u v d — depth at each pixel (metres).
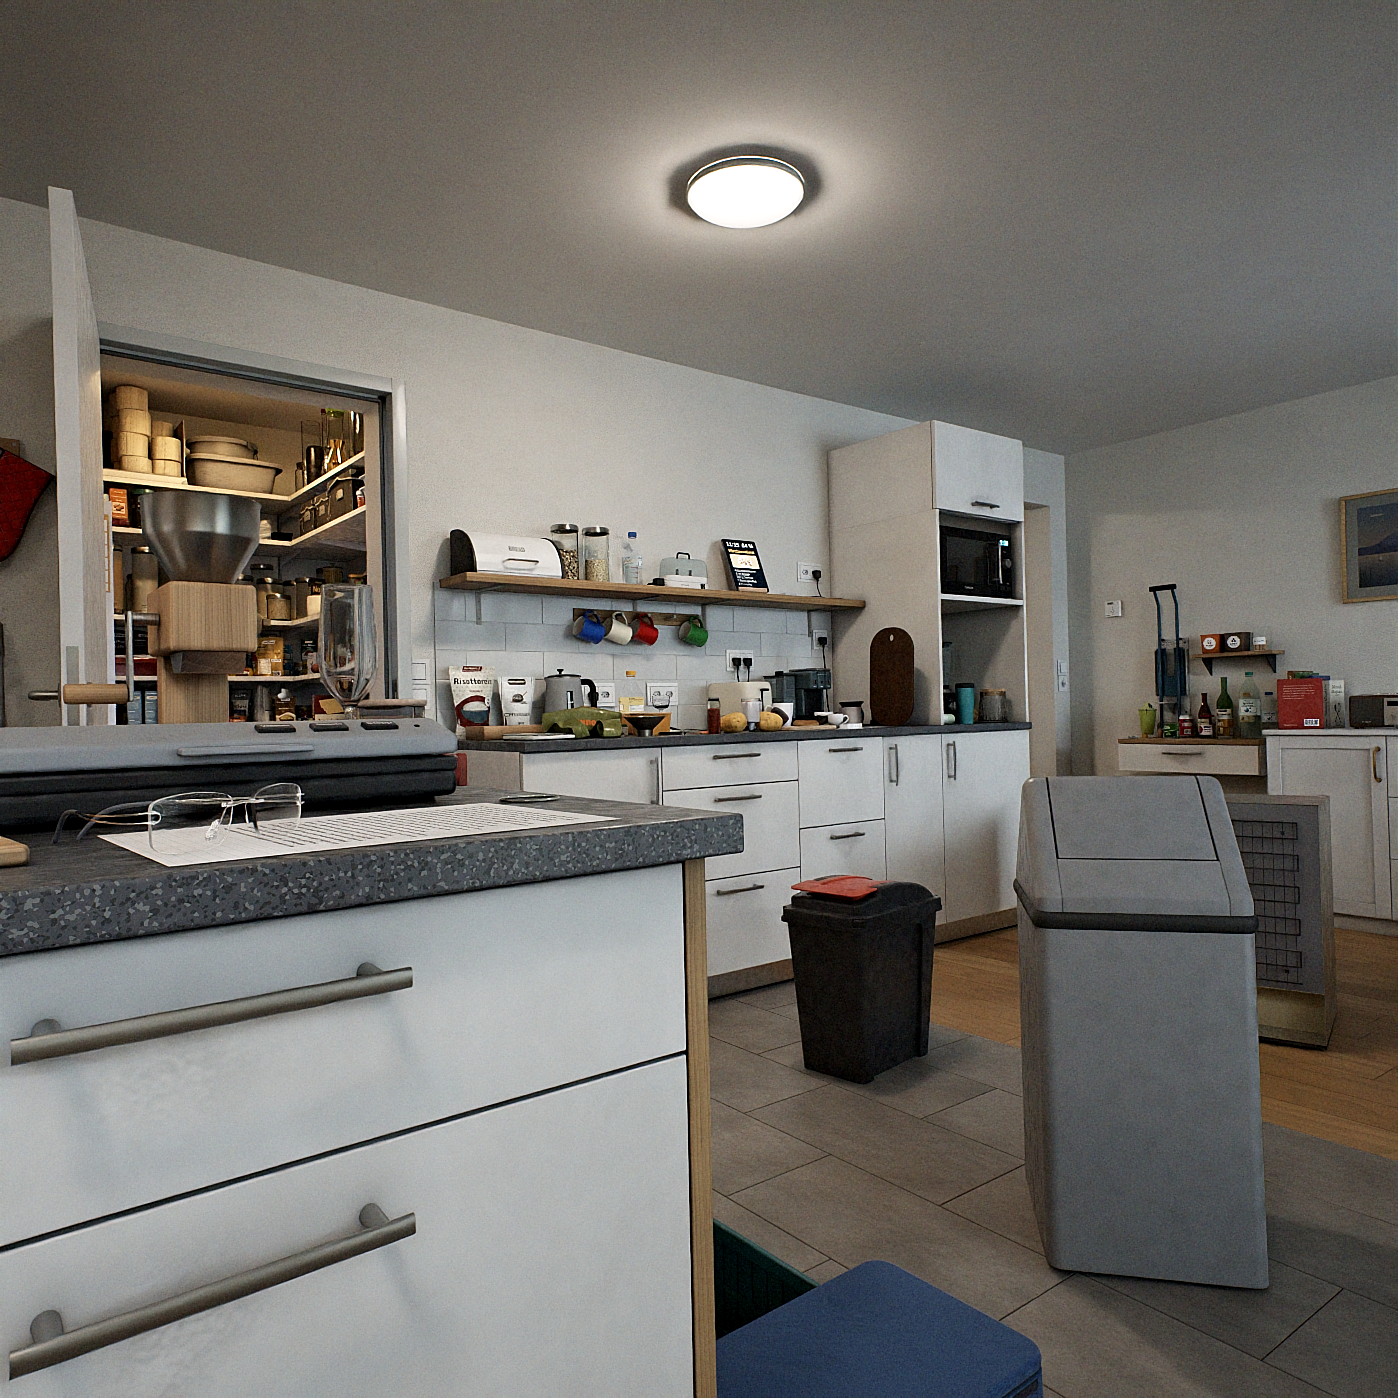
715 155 2.588
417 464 3.431
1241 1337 1.595
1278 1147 2.258
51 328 2.805
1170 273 3.372
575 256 3.134
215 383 3.136
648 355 4.006
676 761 3.301
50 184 2.685
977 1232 1.913
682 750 3.317
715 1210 2.013
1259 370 4.390
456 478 3.516
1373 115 2.509
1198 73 2.316
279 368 3.110
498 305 3.493
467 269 3.210
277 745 0.831
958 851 4.173
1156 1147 1.728
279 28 2.097
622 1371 0.717
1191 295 3.560
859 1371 1.080
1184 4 2.090
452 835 0.658
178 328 2.996
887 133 2.510
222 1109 0.562
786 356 4.052
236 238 2.987
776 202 2.717
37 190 2.715
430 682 3.441
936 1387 1.053
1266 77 2.340
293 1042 0.585
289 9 2.042
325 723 0.898
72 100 2.331
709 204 2.725
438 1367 0.635
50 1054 0.488
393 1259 0.619
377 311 3.360
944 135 2.526
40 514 2.778
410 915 0.629
